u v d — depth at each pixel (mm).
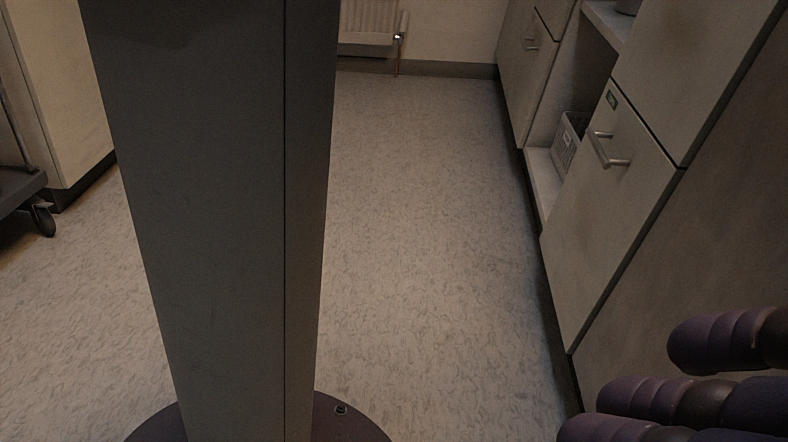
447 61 2370
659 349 644
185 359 468
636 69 828
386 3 2184
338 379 1028
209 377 471
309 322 463
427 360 1066
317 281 443
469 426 943
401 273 1287
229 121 296
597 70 1365
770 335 106
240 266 373
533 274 1283
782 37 521
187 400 525
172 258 378
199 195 331
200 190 328
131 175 347
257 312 410
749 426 99
